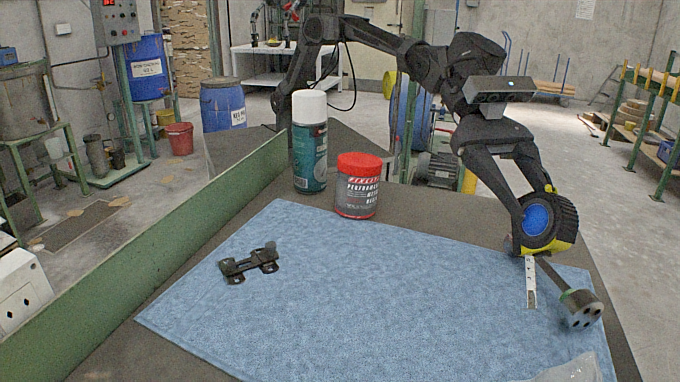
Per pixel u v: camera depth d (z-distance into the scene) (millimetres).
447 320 403
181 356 354
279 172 758
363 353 363
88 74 2711
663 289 1542
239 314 408
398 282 463
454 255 514
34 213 1955
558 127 4040
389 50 578
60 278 1595
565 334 374
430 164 1869
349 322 401
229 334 380
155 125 3225
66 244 1853
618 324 385
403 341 377
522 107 4853
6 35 1991
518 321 397
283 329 390
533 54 5536
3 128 1795
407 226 590
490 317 405
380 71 5176
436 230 580
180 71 4843
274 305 423
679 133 2179
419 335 384
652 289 1550
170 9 4471
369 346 371
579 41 5201
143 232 408
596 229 2064
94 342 348
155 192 2434
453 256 512
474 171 414
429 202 663
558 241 326
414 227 588
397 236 557
